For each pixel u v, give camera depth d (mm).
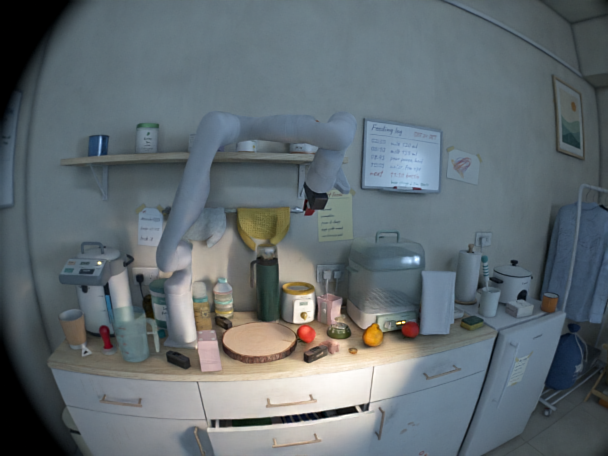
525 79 1571
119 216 1026
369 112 1292
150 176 1050
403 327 1059
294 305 1121
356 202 1336
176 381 739
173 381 736
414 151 1376
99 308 804
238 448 771
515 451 1245
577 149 1822
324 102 1224
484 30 1426
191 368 780
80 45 815
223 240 1183
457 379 1079
